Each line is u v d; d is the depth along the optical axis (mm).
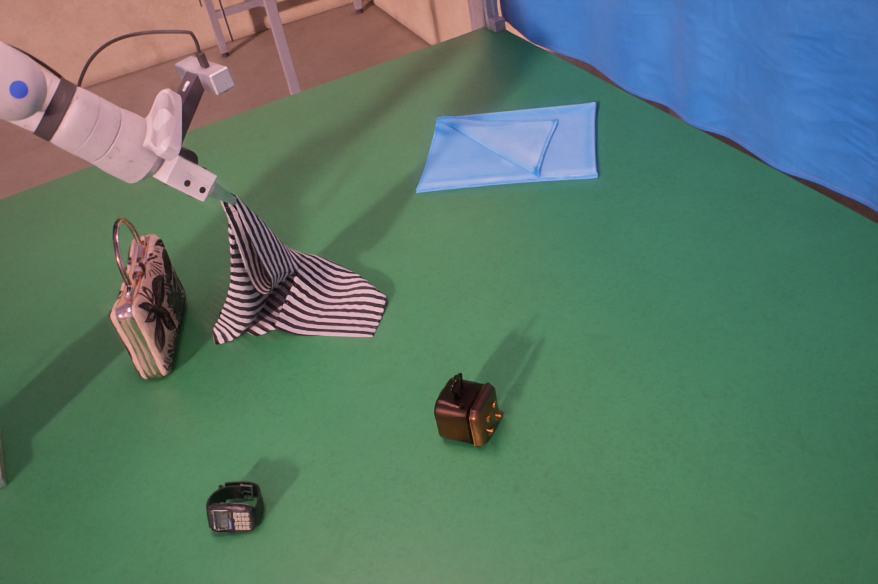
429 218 1408
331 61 3966
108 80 4261
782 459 920
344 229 1425
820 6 1151
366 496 976
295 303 1243
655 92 1576
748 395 998
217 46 4374
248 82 3935
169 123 961
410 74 1870
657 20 1487
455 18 3532
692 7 1376
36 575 966
